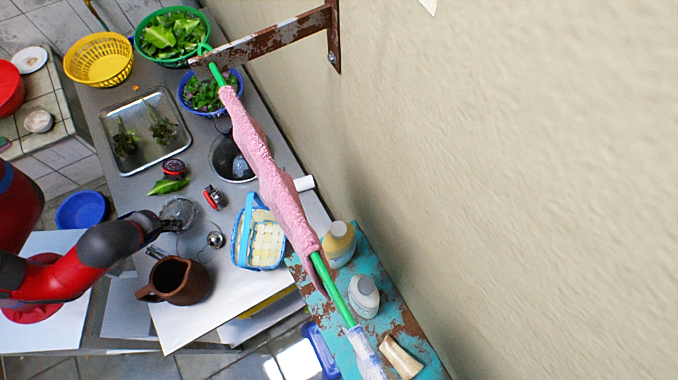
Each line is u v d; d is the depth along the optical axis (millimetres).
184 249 1204
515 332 402
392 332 841
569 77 194
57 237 1214
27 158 1798
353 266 902
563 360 338
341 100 576
